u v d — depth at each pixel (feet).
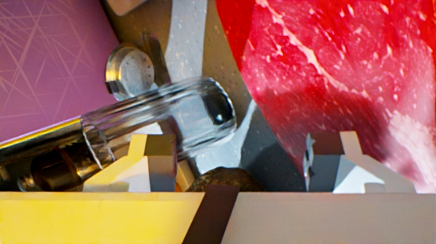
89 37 1.951
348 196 0.549
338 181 0.665
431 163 0.880
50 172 3.200
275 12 1.041
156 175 0.691
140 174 0.675
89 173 3.231
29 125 1.900
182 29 1.570
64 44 1.926
